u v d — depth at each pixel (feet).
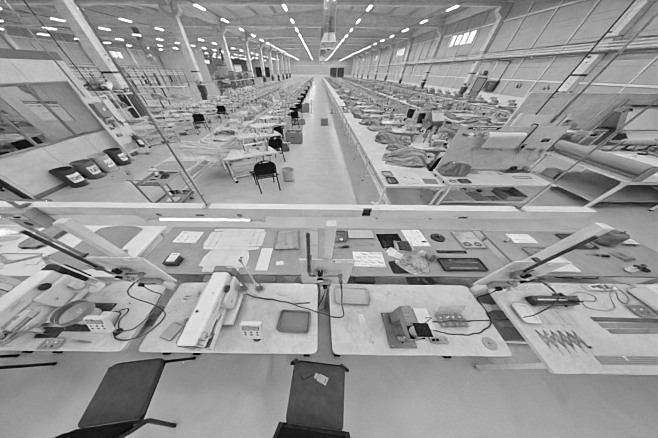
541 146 10.835
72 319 4.368
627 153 14.271
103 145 17.406
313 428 4.055
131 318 4.926
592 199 12.293
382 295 5.462
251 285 5.696
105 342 4.490
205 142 16.630
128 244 6.928
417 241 7.117
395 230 7.604
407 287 5.668
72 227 3.236
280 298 5.376
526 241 7.139
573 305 4.897
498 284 4.704
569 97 18.750
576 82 30.827
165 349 4.384
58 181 14.412
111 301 5.284
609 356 4.096
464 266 6.207
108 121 16.591
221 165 17.019
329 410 4.161
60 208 3.145
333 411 4.149
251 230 7.551
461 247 6.888
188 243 6.982
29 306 5.162
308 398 4.311
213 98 41.118
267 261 6.340
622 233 6.622
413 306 5.212
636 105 18.295
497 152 11.157
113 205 3.157
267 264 6.242
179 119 24.603
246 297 5.395
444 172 11.301
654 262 6.386
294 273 5.973
